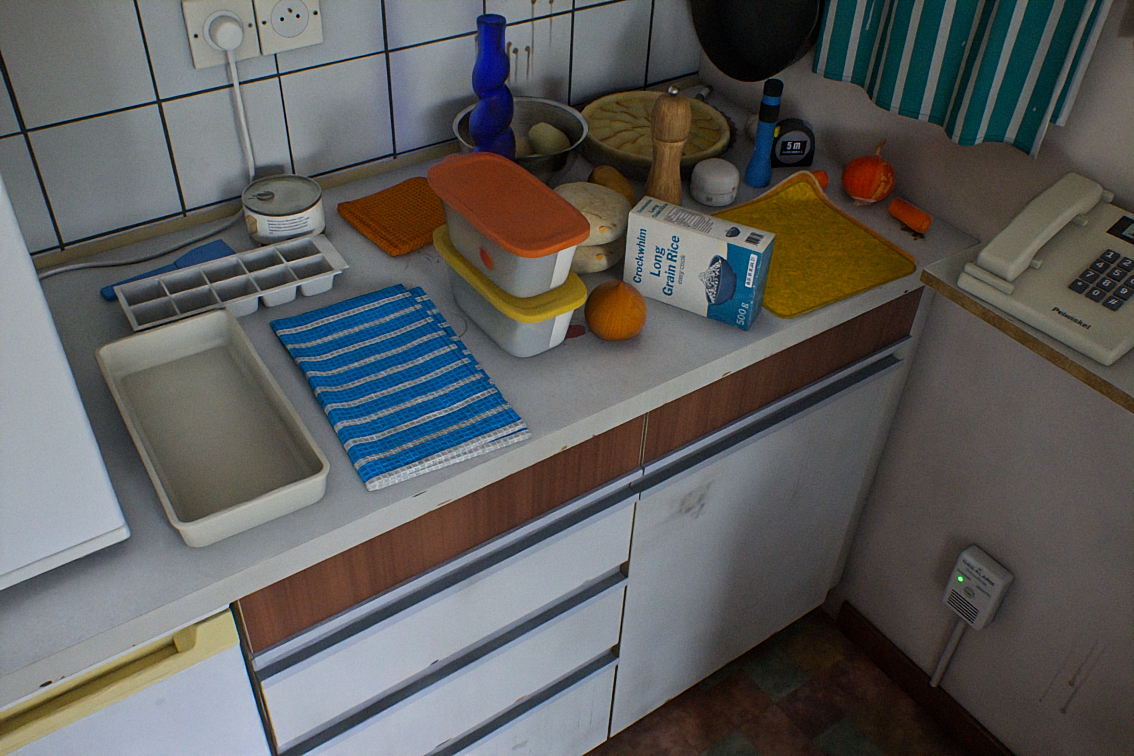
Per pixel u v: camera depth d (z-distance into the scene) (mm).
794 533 1636
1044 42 1184
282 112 1354
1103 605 1447
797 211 1440
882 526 1779
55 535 877
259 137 1355
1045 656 1571
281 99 1344
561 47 1561
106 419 1068
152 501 983
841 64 1428
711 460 1338
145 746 1006
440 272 1298
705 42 1610
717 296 1219
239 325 1130
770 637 1954
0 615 876
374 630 1116
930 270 1202
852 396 1486
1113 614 1438
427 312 1226
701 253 1195
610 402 1119
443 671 1271
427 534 1086
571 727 1556
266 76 1315
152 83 1235
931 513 1669
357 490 1004
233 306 1192
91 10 1150
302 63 1332
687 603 1550
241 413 1077
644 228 1214
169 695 985
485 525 1137
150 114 1254
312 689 1120
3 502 830
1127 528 1371
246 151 1355
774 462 1458
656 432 1235
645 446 1238
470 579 1168
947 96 1305
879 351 1449
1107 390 1058
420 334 1187
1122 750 1510
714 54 1604
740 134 1625
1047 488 1458
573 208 1111
